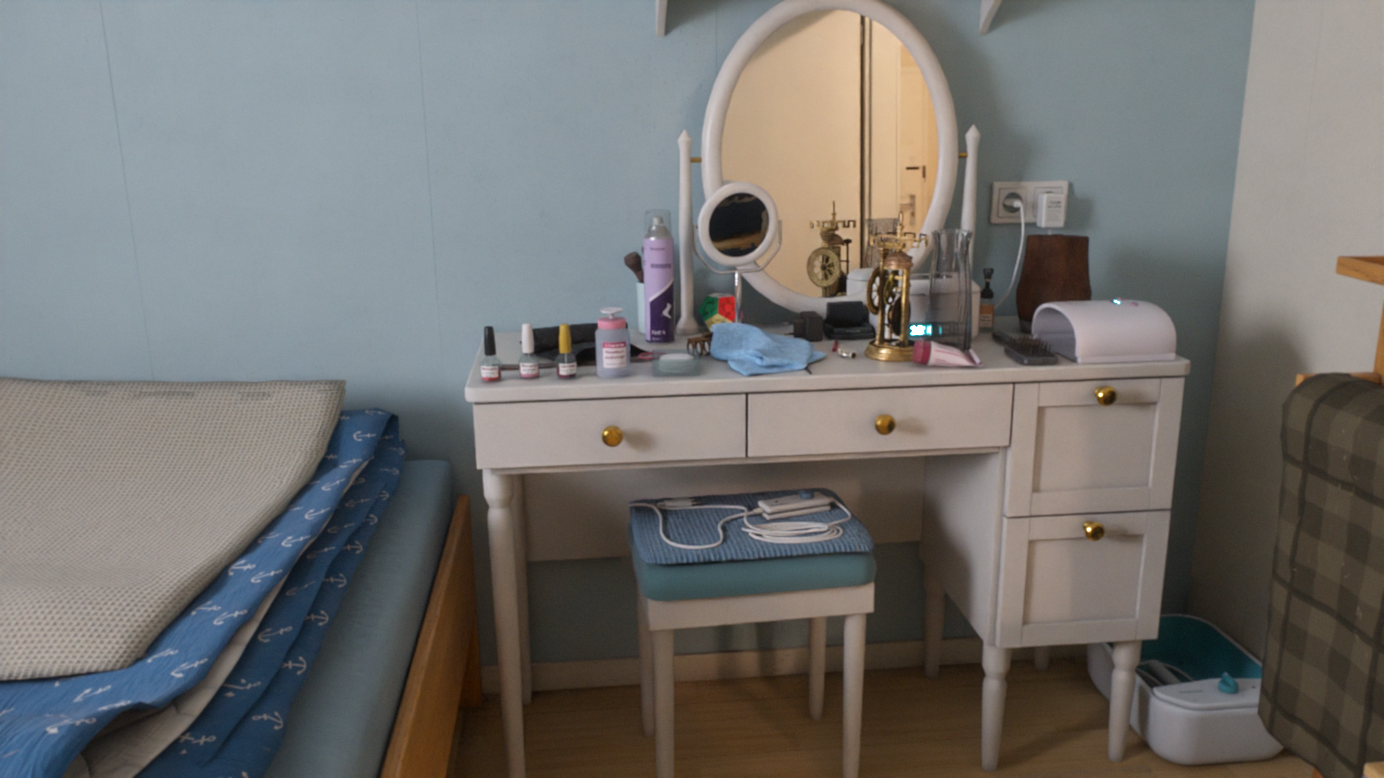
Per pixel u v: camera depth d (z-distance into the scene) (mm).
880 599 2344
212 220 2009
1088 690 2280
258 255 2033
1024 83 2098
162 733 1052
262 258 2035
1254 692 2002
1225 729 1979
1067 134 2132
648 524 1918
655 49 2013
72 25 1904
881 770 2018
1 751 914
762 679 2339
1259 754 2011
